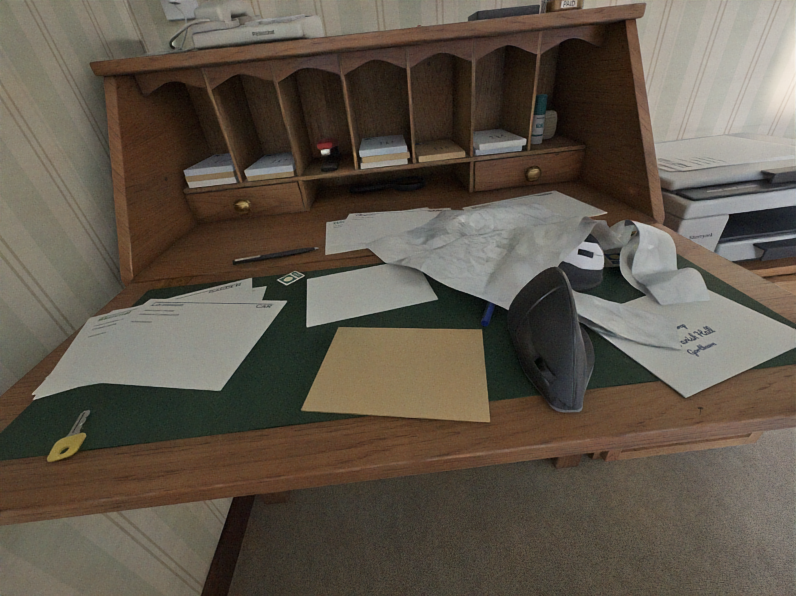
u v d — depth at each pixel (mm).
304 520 915
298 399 310
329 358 350
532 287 324
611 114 633
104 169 605
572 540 823
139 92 616
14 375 430
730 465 933
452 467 260
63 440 293
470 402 289
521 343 312
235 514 865
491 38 613
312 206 779
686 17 795
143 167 604
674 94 882
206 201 724
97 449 286
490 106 838
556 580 763
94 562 504
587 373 296
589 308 361
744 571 747
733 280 402
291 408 302
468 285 412
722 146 746
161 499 254
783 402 265
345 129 842
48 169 504
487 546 829
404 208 711
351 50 591
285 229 672
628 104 587
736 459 945
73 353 394
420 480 976
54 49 536
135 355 379
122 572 547
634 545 804
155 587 609
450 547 834
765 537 794
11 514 250
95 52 615
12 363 429
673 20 796
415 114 835
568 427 264
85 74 588
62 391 345
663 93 878
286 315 423
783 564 751
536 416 275
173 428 296
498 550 820
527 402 286
